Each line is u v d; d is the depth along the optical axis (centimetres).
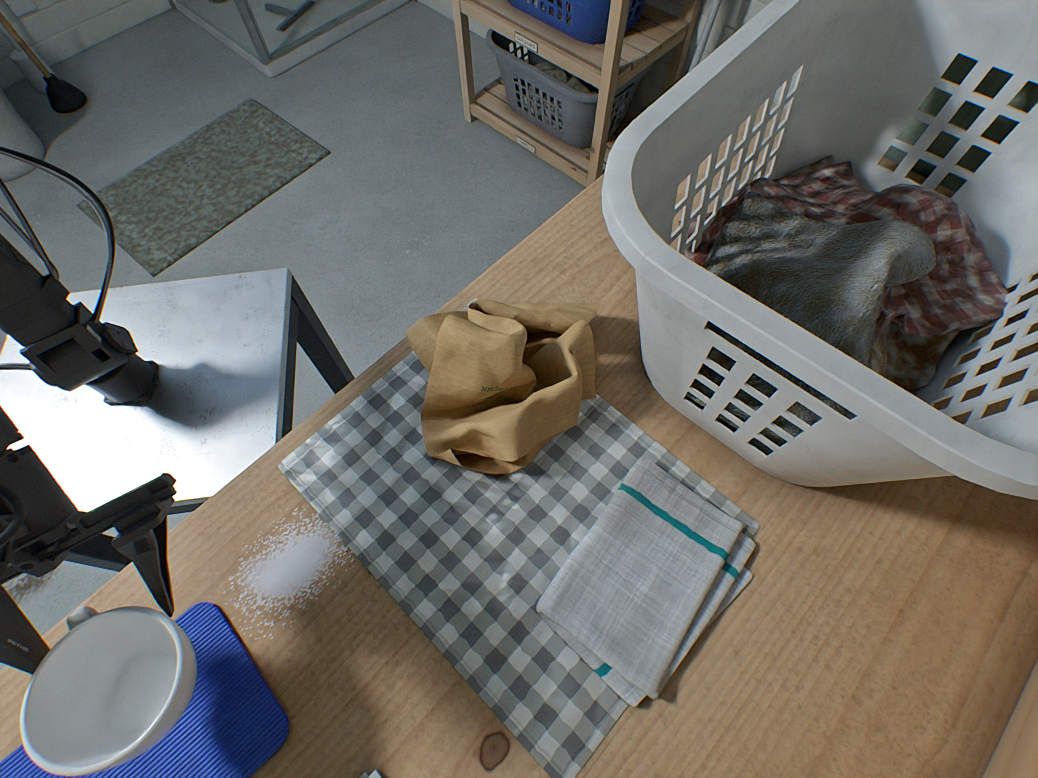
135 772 41.3
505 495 51.0
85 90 226.4
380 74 228.0
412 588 47.4
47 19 224.3
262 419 66.3
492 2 171.7
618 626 44.9
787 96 55.6
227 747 42.0
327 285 177.7
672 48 179.1
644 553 47.6
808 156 66.4
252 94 223.4
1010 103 59.0
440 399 51.6
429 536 49.4
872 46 57.3
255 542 49.5
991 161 57.6
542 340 55.5
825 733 42.1
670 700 43.3
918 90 58.2
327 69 230.2
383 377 57.0
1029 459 27.1
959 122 63.3
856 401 29.5
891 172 64.3
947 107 57.4
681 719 42.7
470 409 54.7
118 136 212.9
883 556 48.0
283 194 196.9
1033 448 34.3
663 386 52.4
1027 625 45.3
